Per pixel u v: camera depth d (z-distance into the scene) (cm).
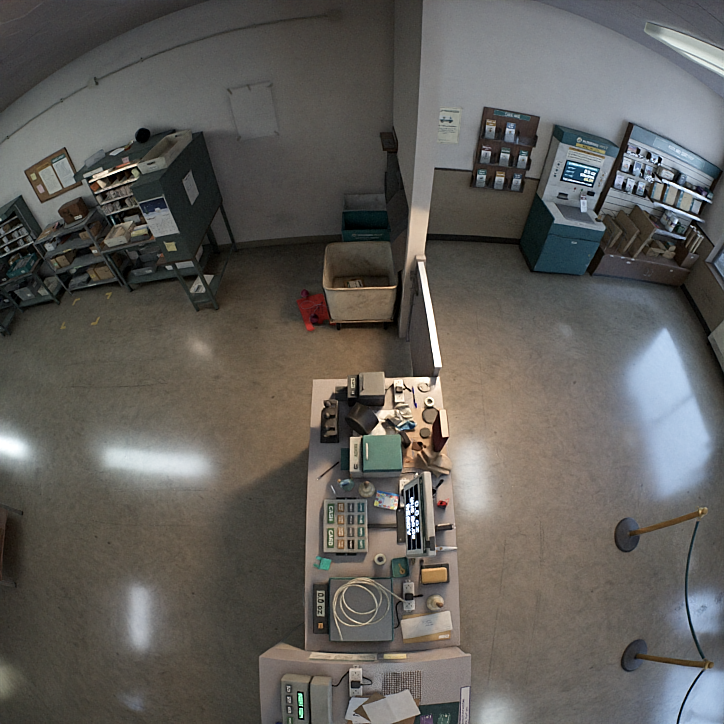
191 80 219.3
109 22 87.2
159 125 253.4
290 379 309.0
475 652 184.4
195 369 317.5
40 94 167.5
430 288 362.7
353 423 176.4
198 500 251.3
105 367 322.7
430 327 209.9
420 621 132.9
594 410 281.5
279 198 352.4
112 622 186.4
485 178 325.7
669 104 188.8
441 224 385.9
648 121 218.6
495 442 272.1
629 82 188.2
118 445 275.0
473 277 371.5
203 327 344.7
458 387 300.2
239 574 221.1
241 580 218.7
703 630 142.0
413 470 174.7
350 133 288.5
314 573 148.0
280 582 219.0
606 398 287.2
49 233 299.8
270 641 193.7
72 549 216.8
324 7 174.3
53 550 212.6
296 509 249.1
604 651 164.9
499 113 257.5
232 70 219.0
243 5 162.8
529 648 180.2
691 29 37.4
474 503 246.8
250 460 270.0
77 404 298.3
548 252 342.3
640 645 156.1
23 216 281.0
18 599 173.5
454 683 101.2
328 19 182.5
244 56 208.5
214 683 170.0
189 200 269.3
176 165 235.8
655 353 313.0
